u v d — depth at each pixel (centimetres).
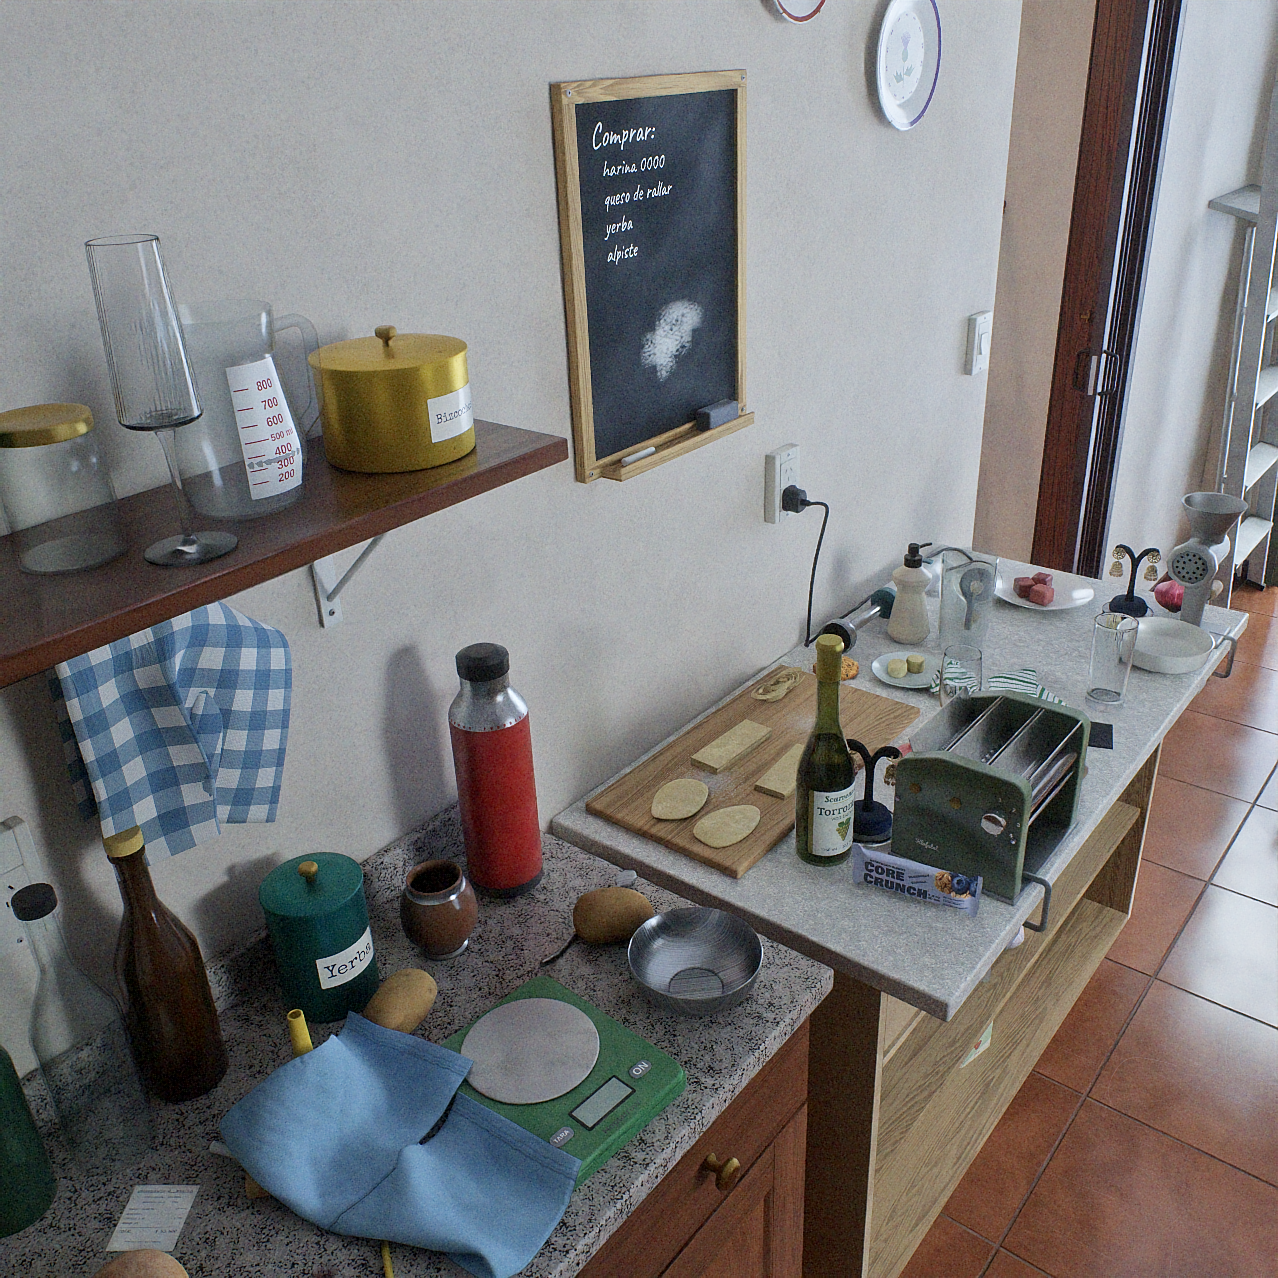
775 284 174.8
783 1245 142.6
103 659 99.9
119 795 103.8
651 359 154.8
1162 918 259.6
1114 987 241.7
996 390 345.0
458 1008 124.4
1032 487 349.2
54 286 94.8
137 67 95.5
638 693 174.1
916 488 230.9
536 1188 103.5
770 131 164.3
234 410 92.7
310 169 110.1
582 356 143.4
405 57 115.0
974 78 206.7
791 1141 135.9
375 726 134.5
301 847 130.5
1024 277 327.7
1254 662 360.6
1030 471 347.8
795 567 201.3
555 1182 103.0
